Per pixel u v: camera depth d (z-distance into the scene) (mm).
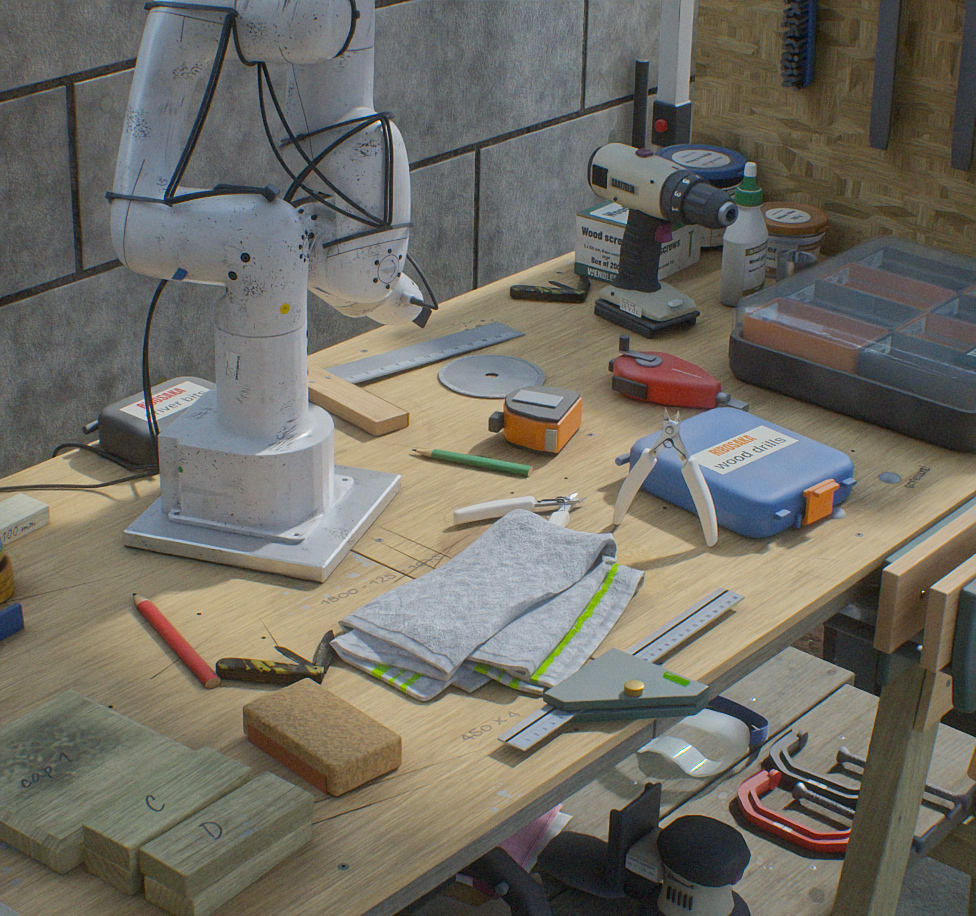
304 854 1395
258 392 1747
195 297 2424
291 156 1857
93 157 2236
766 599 1729
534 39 2761
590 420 2049
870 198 2432
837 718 2565
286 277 1710
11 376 2241
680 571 1771
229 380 1752
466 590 1666
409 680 1592
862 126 2407
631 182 2206
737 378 2152
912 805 2151
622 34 2910
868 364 2026
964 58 2258
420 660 1598
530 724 1530
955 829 2439
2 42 2093
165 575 1745
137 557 1773
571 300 2335
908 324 2118
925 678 2065
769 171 2517
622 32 2908
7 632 1643
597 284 2392
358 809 1445
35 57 2132
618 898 2230
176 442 1777
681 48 2593
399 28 2551
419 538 1816
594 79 2891
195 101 2326
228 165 2398
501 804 1455
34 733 1480
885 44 2321
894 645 1811
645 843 2155
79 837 1373
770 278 2425
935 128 2341
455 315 2295
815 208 2445
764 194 2533
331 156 1818
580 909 2211
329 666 1619
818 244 2417
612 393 2110
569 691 1556
